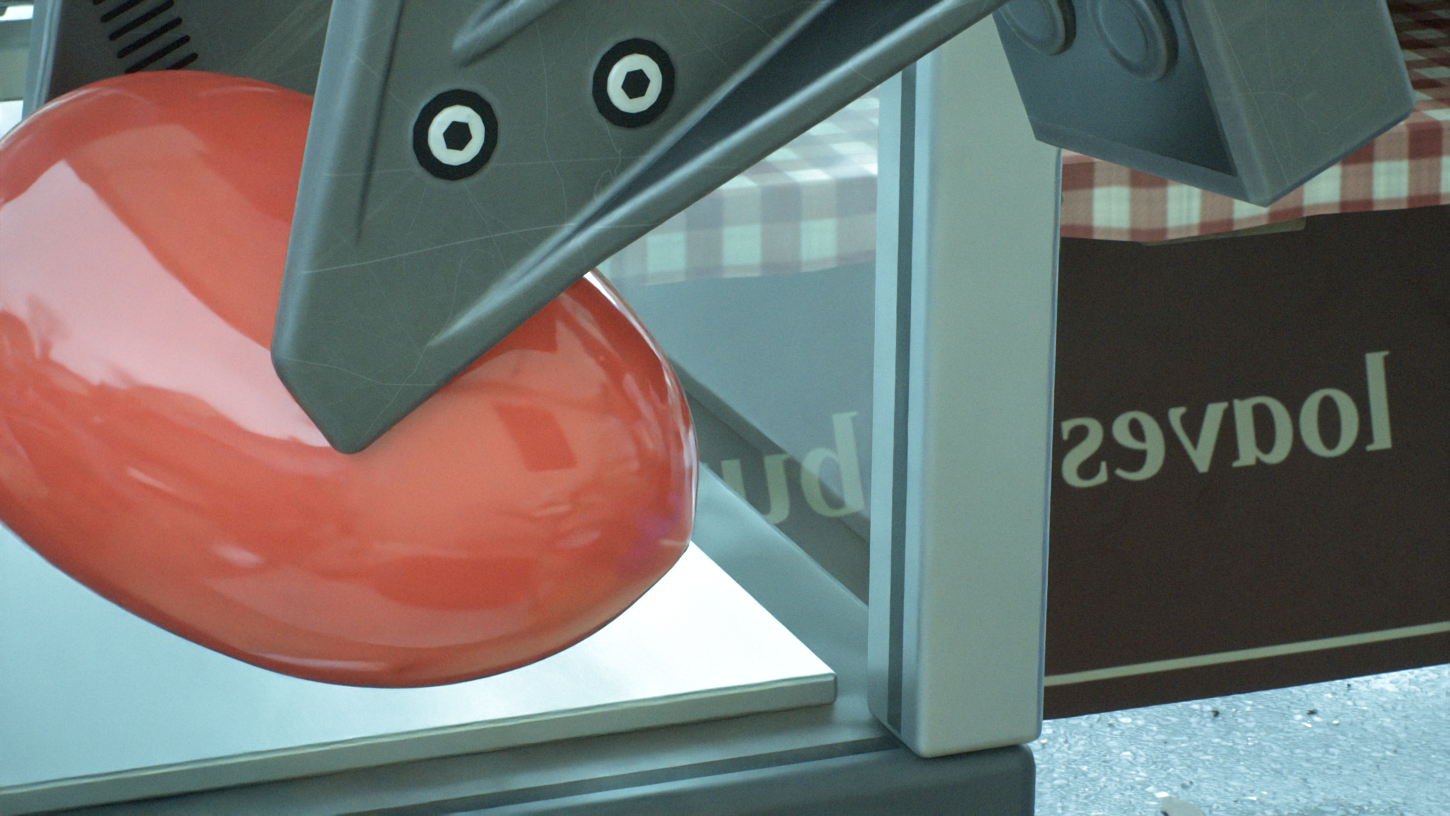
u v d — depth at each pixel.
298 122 0.401
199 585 0.393
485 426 0.389
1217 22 0.436
